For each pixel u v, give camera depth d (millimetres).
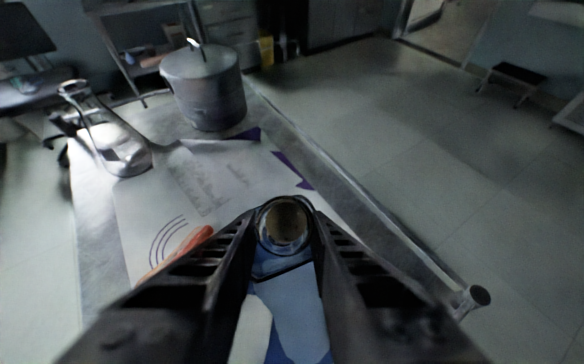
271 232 88
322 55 2763
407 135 1849
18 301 1086
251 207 419
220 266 62
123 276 344
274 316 311
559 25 1847
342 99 2171
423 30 3289
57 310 1063
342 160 1672
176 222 400
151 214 410
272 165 484
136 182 455
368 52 2822
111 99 2154
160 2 1647
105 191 442
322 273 84
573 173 1603
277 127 566
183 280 56
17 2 1318
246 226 92
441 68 2568
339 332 58
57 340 992
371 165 1642
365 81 2382
